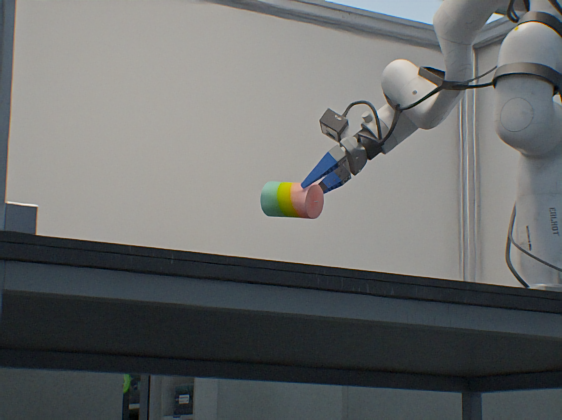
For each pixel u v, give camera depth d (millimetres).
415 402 3830
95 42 3016
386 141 2527
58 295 1629
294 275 1783
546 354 2685
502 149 3418
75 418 3270
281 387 3961
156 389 6237
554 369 3040
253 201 3161
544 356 2729
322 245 3242
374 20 3398
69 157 2937
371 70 3406
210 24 3181
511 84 2110
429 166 3452
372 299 1854
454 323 1921
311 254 3221
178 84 3109
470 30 2386
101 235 2946
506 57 2127
